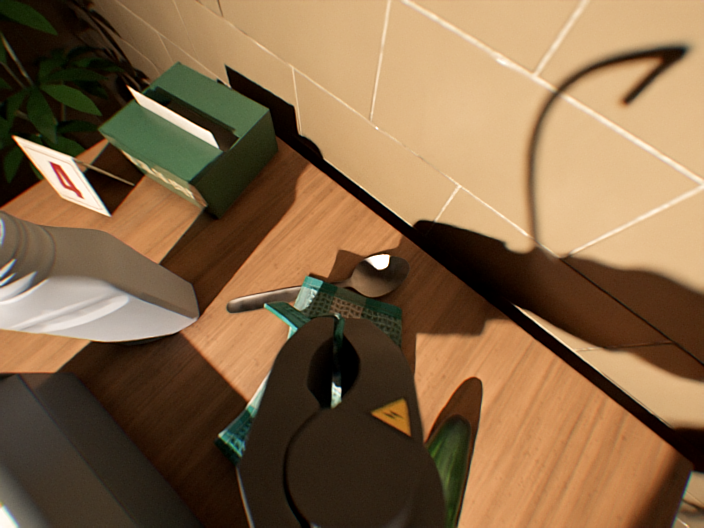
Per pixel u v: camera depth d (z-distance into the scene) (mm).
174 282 255
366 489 89
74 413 216
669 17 114
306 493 87
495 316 308
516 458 265
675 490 263
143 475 219
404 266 297
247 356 279
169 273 252
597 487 261
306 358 140
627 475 265
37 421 191
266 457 96
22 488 165
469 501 251
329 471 93
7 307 146
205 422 258
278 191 341
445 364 288
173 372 270
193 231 318
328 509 83
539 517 250
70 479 179
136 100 297
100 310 189
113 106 866
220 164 281
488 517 248
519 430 273
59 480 176
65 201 320
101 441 214
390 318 286
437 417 272
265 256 314
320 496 86
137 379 266
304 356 141
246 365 276
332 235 327
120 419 255
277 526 79
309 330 168
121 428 252
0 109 479
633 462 269
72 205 319
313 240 323
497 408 278
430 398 277
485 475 259
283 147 363
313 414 112
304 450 99
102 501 180
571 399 285
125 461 216
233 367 275
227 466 249
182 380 268
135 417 256
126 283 184
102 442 214
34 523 158
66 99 494
